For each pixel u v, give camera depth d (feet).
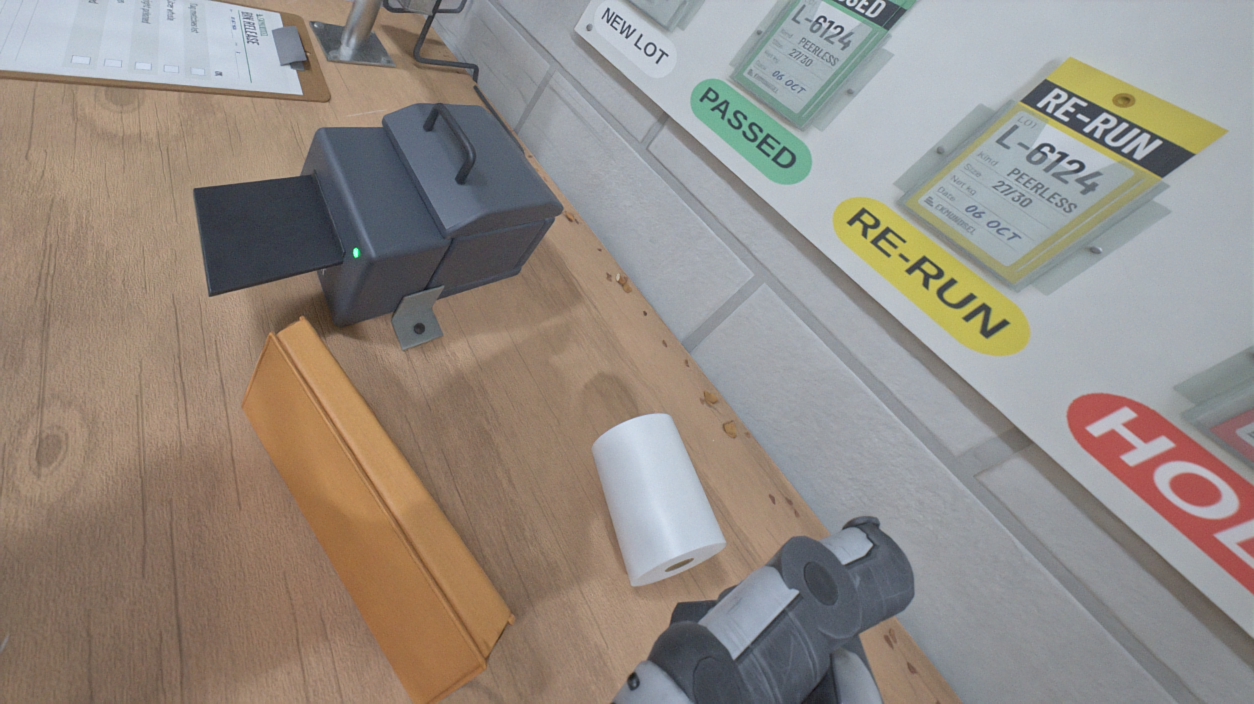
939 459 1.331
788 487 1.505
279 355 0.871
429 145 1.405
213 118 1.624
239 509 0.882
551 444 1.258
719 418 1.601
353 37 2.378
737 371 1.728
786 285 1.627
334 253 1.185
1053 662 1.163
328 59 2.234
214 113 1.645
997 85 1.241
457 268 1.363
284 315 1.204
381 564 0.772
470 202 1.271
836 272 1.525
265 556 0.849
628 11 2.079
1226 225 0.987
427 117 1.425
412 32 2.958
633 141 2.099
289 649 0.777
